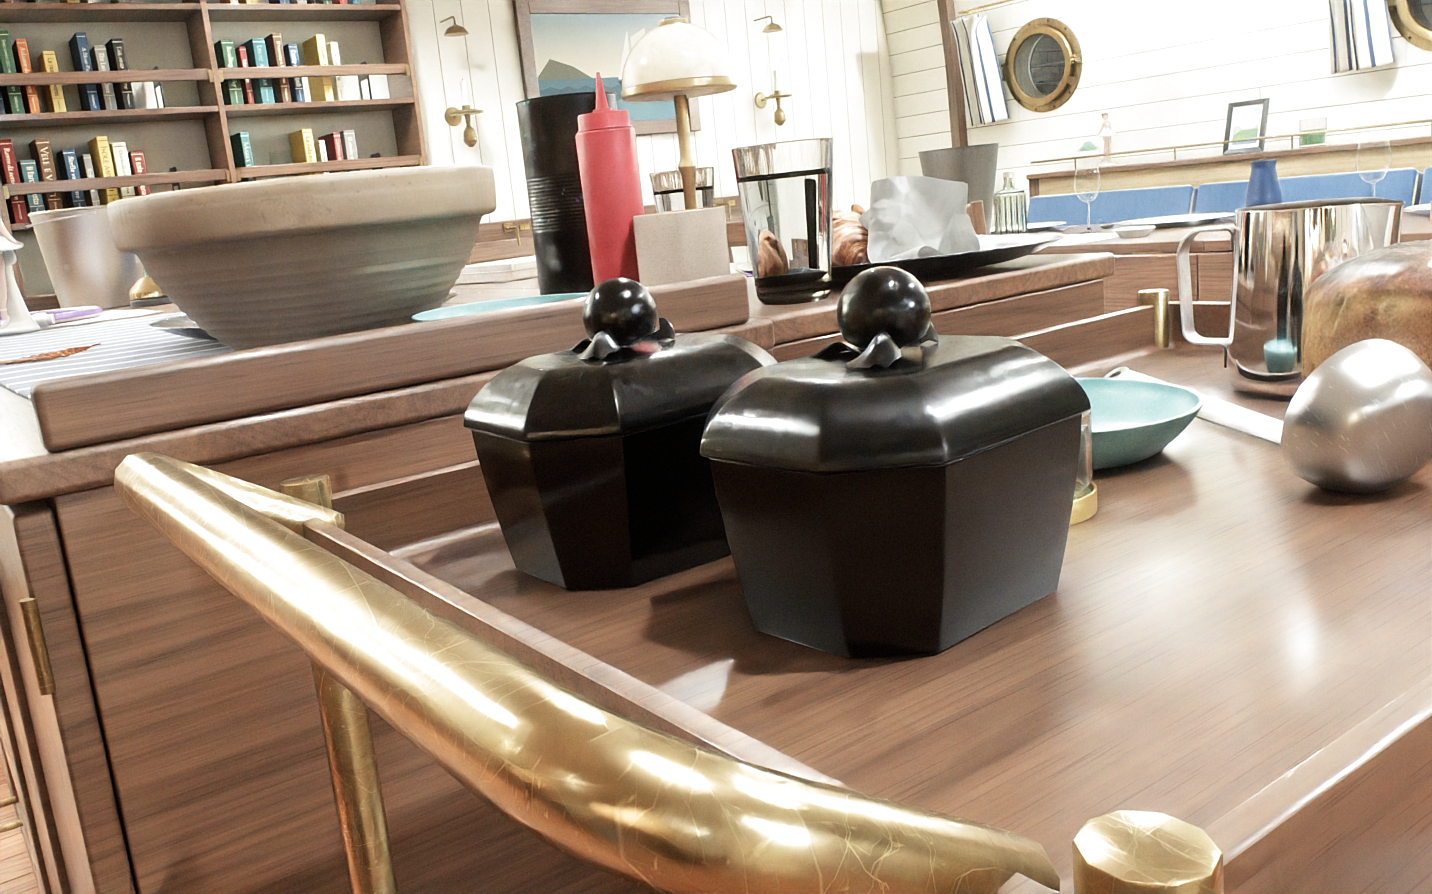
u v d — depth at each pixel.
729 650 0.393
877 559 0.360
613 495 0.453
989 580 0.380
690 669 0.380
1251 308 0.676
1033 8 4.702
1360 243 0.641
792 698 0.351
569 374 0.459
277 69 3.631
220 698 0.633
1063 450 0.393
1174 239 2.912
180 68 3.654
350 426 0.654
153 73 3.431
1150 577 0.418
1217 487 0.518
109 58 3.456
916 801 0.286
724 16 4.835
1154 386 0.636
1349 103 3.827
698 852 0.161
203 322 0.842
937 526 0.355
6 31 3.237
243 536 0.298
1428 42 3.600
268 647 0.645
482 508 0.573
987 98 4.872
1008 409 0.369
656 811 0.161
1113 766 0.292
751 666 0.377
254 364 0.620
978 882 0.188
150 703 0.613
